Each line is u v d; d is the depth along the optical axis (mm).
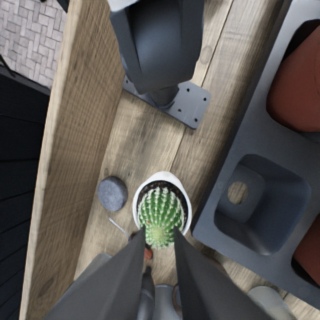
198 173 209
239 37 175
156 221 106
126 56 74
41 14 1123
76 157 166
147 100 204
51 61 1152
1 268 271
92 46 127
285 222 149
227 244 158
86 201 234
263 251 152
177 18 65
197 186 212
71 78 118
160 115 212
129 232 250
